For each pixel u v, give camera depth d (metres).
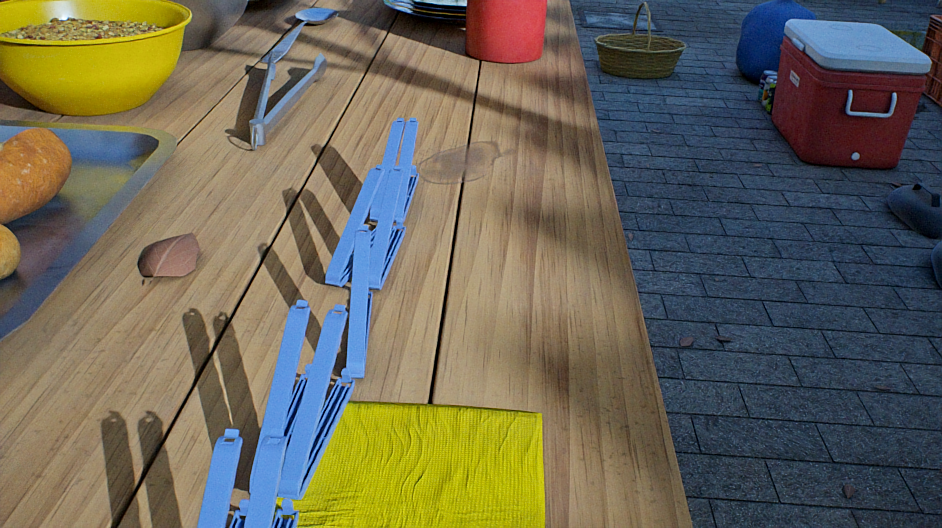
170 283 0.646
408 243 0.722
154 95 1.022
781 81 3.367
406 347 0.588
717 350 2.024
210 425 0.508
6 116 0.937
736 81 3.994
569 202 0.809
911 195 2.701
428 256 0.704
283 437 0.404
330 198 0.793
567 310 0.639
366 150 0.901
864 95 2.966
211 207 0.763
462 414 0.522
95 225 0.672
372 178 0.692
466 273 0.681
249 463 0.481
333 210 0.771
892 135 3.027
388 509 0.452
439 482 0.471
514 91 1.102
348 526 0.439
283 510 0.439
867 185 2.956
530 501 0.463
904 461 1.706
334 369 0.562
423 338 0.598
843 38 3.117
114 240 0.701
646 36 4.135
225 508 0.381
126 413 0.512
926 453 1.731
